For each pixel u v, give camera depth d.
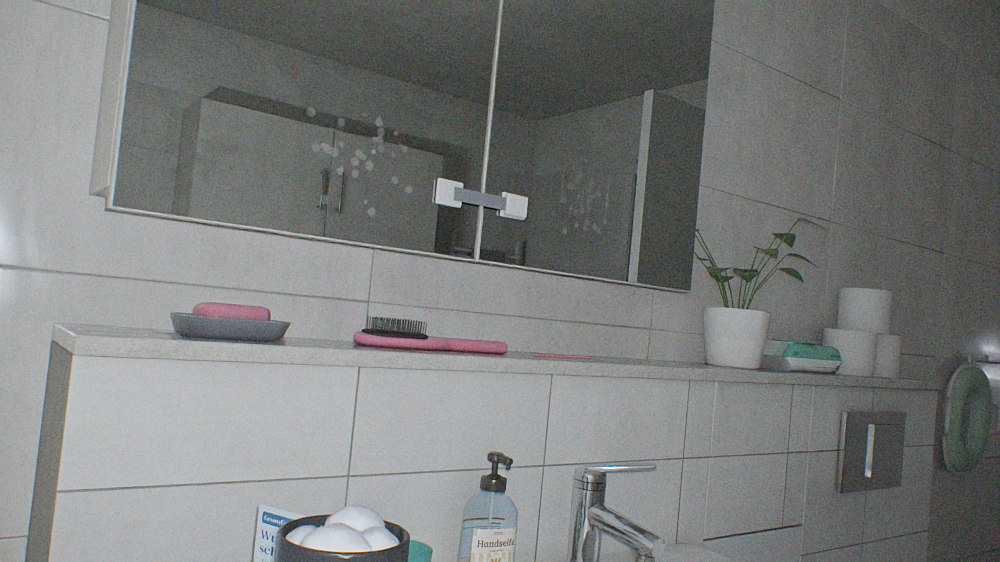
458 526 0.981
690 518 1.256
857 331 1.644
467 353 1.030
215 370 0.794
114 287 0.899
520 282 1.263
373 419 0.905
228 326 0.836
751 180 1.633
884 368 1.715
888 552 1.656
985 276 2.354
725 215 1.582
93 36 0.880
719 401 1.295
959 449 2.150
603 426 1.132
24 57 0.840
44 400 0.852
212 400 0.793
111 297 0.897
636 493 1.178
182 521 0.777
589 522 1.012
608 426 1.139
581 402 1.105
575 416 1.098
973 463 2.208
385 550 0.536
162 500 0.766
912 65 2.047
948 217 2.193
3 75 0.829
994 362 2.412
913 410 1.711
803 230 1.754
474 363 0.976
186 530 0.780
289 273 1.026
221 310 0.845
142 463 0.754
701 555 1.181
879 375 1.715
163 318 0.932
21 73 0.839
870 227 1.933
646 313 1.446
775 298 1.694
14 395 0.842
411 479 0.938
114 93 0.796
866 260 1.926
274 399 0.832
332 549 0.537
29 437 0.851
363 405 0.896
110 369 0.735
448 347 1.042
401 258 1.128
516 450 1.035
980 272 2.332
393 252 1.120
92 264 0.885
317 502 0.865
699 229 1.415
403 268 1.130
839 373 1.652
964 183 2.251
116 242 0.899
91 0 0.878
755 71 1.633
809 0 1.750
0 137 0.829
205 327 0.823
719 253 1.573
